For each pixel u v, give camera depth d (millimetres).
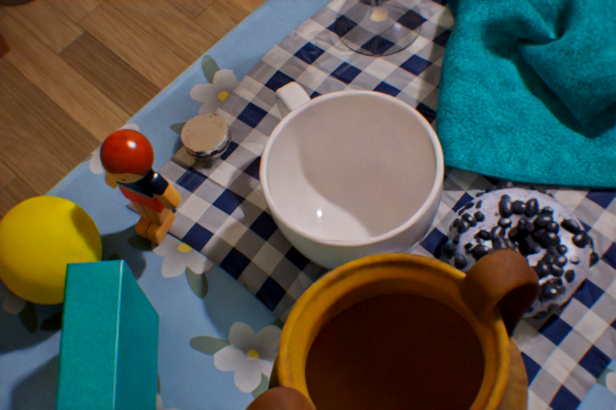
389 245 559
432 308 547
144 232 640
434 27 700
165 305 625
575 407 567
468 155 630
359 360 556
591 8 635
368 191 639
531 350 586
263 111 683
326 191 639
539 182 632
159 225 638
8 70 1874
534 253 586
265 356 603
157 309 624
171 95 698
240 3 1884
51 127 1800
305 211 631
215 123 667
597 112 632
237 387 595
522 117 643
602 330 586
